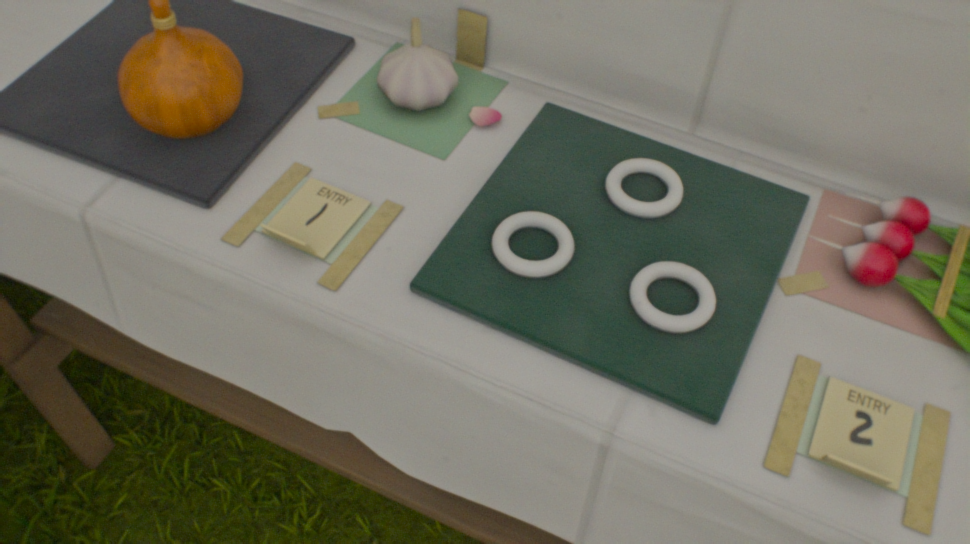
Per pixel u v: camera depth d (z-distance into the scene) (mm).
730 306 545
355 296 552
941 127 567
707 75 620
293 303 551
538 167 617
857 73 568
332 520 1236
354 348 551
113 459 1284
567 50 658
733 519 499
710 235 582
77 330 1097
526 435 529
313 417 633
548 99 677
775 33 572
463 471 587
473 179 620
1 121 629
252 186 609
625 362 517
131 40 692
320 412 623
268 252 572
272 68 676
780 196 607
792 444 495
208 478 1270
